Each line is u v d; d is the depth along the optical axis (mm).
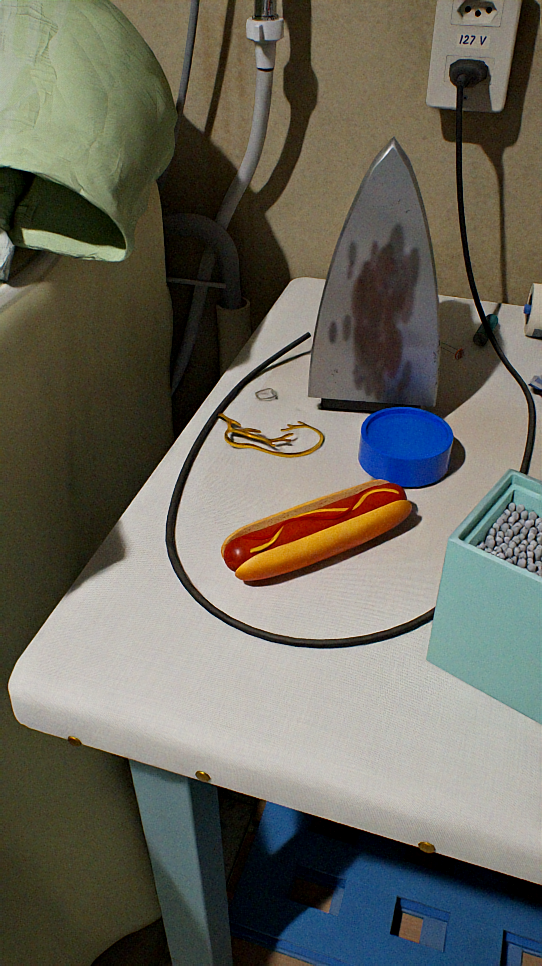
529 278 888
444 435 646
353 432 695
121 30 664
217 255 931
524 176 825
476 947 901
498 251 881
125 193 604
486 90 751
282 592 547
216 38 840
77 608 537
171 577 558
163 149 688
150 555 576
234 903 940
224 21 827
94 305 754
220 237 918
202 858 679
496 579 426
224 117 888
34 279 655
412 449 631
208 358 1096
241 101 871
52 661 502
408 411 669
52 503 716
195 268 1017
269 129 880
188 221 917
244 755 454
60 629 522
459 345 814
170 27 848
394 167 567
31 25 619
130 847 934
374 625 523
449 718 468
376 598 542
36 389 670
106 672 495
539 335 815
